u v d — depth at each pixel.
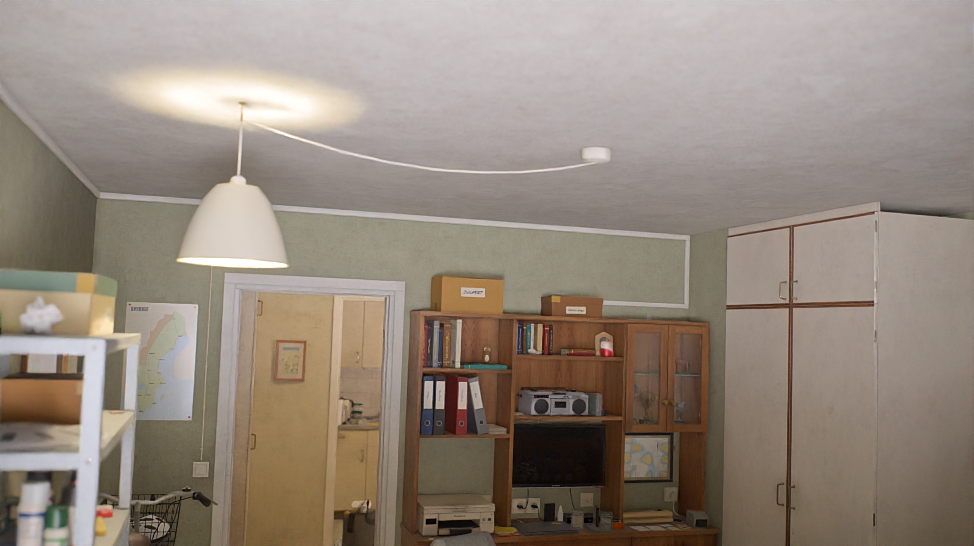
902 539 3.876
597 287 5.324
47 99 2.598
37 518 1.885
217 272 4.668
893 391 3.905
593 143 2.950
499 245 5.151
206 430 4.606
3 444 1.814
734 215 4.557
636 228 5.264
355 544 6.809
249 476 6.235
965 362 4.037
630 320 5.056
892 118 2.476
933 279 4.008
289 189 4.203
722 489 5.015
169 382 4.564
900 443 3.901
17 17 1.883
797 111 2.440
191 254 2.394
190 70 2.247
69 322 2.198
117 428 2.222
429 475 4.949
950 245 4.049
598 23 1.805
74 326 2.200
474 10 1.756
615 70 2.123
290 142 3.106
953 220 4.062
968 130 2.579
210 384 4.626
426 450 4.952
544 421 5.173
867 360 3.925
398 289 4.944
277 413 6.317
